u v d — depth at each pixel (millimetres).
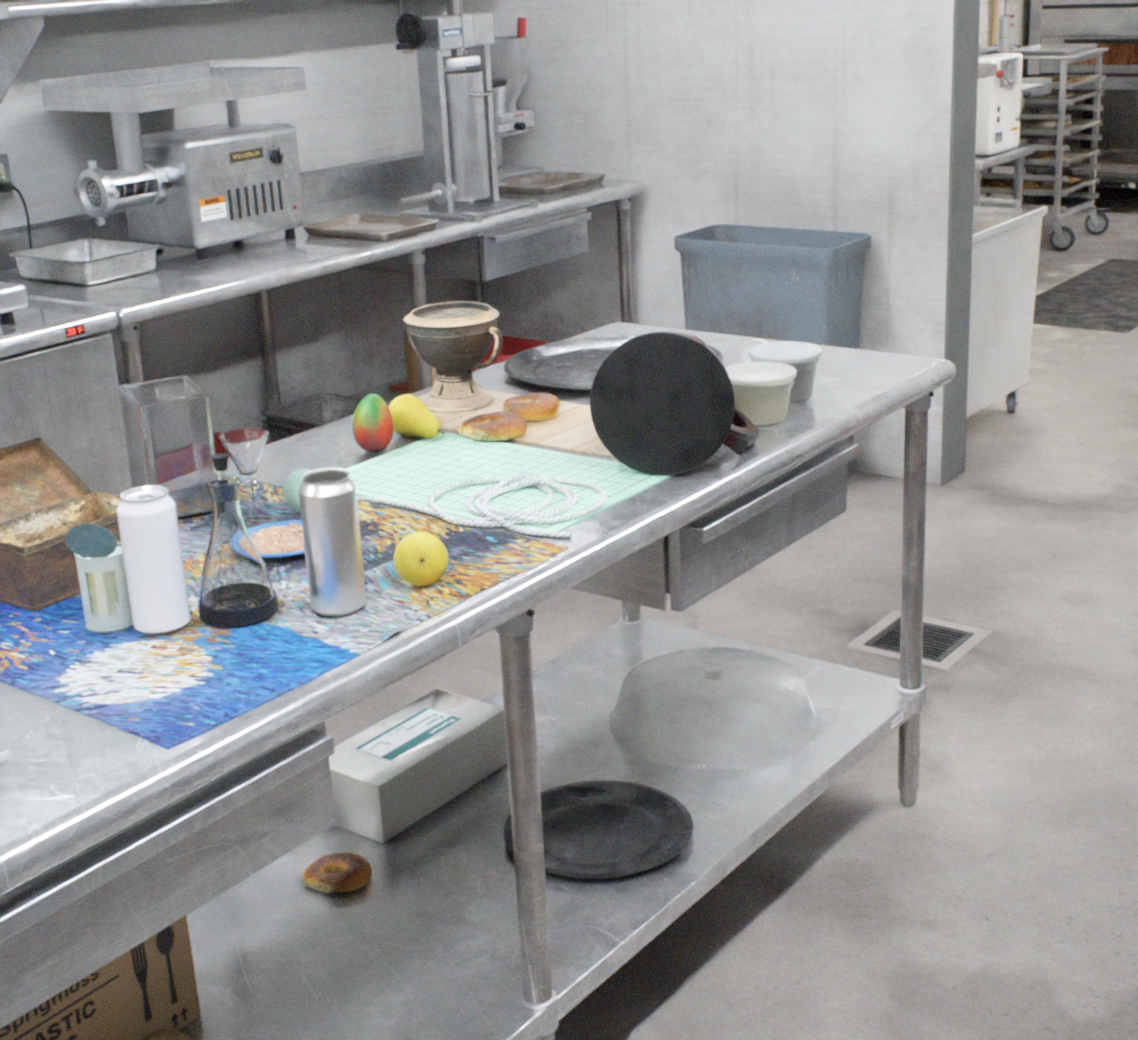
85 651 1869
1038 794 3218
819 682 3171
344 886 2534
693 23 5085
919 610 3060
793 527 2606
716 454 2459
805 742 2940
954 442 5033
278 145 4427
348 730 3639
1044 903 2861
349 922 2467
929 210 4789
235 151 4311
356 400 4805
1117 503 4784
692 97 5164
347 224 4730
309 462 2528
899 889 2926
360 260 4330
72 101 4135
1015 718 3529
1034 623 4000
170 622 1894
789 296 4839
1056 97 8370
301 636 1878
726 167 5163
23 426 3601
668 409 2342
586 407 2737
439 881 2563
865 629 4018
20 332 3555
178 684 1770
